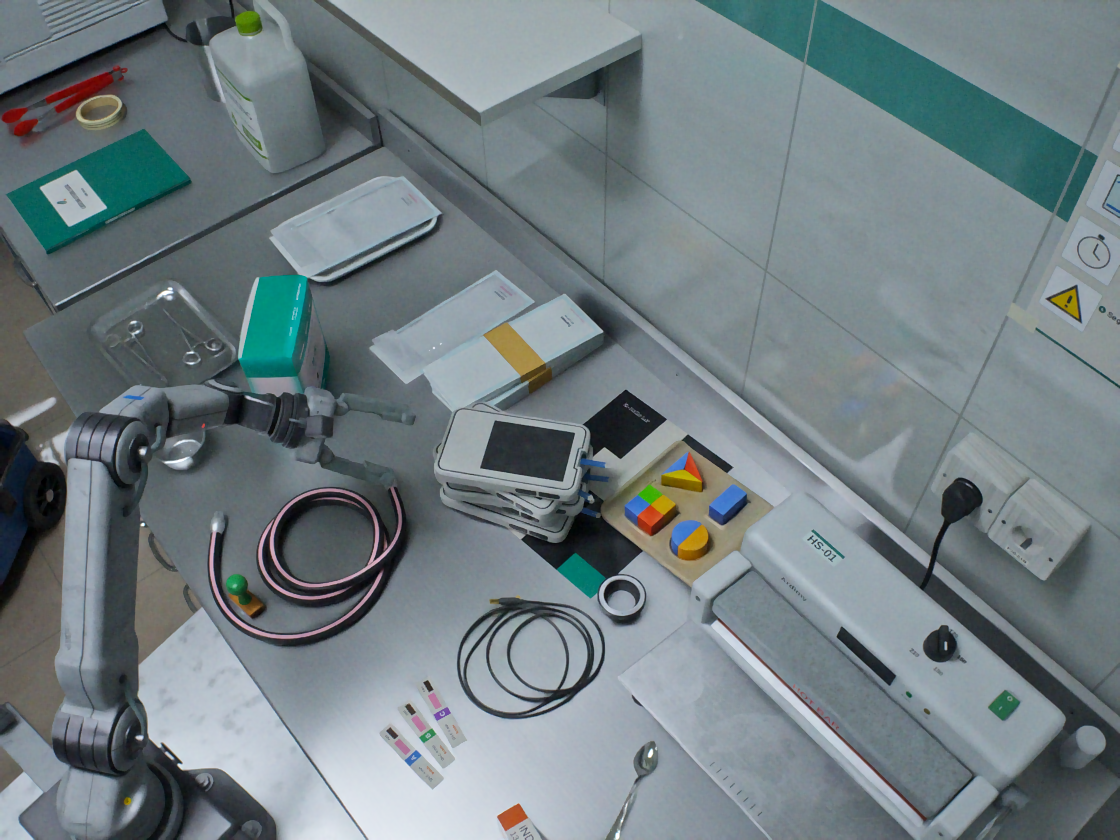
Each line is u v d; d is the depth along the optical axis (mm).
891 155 1018
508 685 1299
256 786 1342
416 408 1571
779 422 1442
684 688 1218
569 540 1425
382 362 1628
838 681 1136
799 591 1176
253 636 1335
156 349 1656
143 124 2057
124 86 2141
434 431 1544
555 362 1577
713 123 1210
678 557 1386
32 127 2054
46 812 1110
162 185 1919
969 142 933
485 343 1588
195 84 2135
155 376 1621
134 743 1017
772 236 1237
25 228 1876
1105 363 939
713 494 1448
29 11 2037
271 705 1291
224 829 1099
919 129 971
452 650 1330
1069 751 1160
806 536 1201
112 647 991
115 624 993
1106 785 1195
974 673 1092
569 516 1418
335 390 1596
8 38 2044
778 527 1210
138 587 2386
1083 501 1055
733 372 1468
